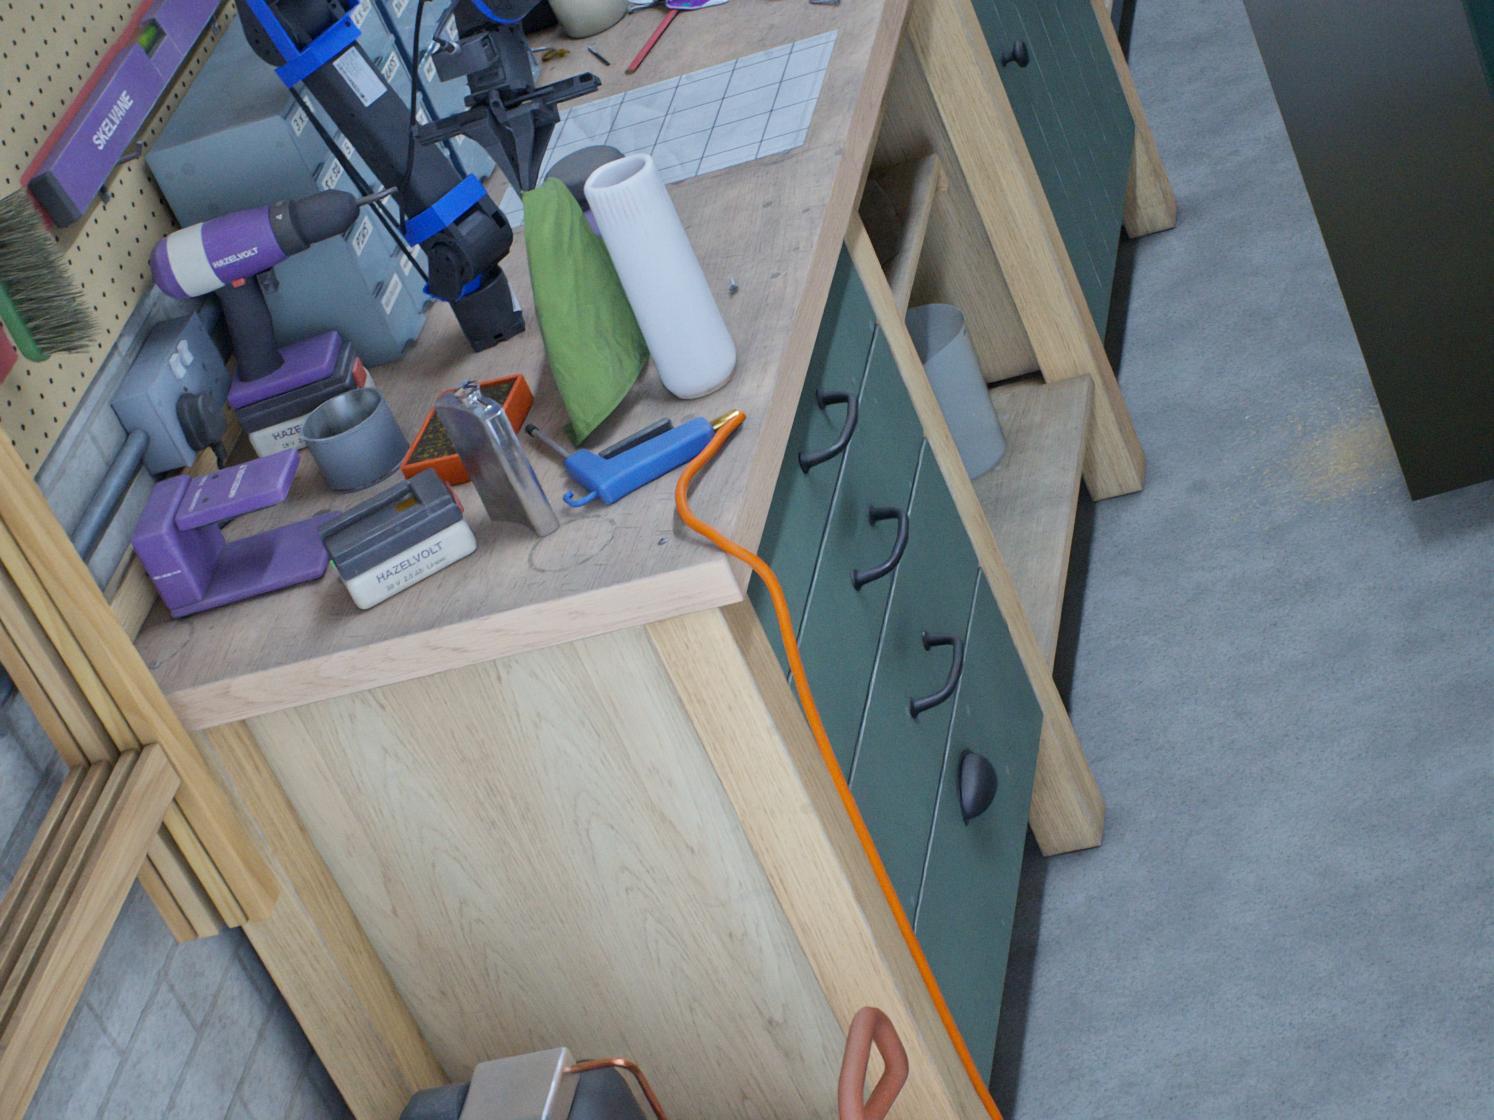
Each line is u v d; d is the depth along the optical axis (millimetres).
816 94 3504
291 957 3157
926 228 4308
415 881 3173
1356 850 3646
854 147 3412
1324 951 3532
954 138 4149
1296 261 4739
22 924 2725
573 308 3014
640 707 3013
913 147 4244
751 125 3503
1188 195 5022
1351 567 4081
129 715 2874
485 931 3196
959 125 4138
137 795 2834
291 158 3248
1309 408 4411
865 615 3217
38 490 2797
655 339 3026
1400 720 3801
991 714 3535
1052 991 3646
